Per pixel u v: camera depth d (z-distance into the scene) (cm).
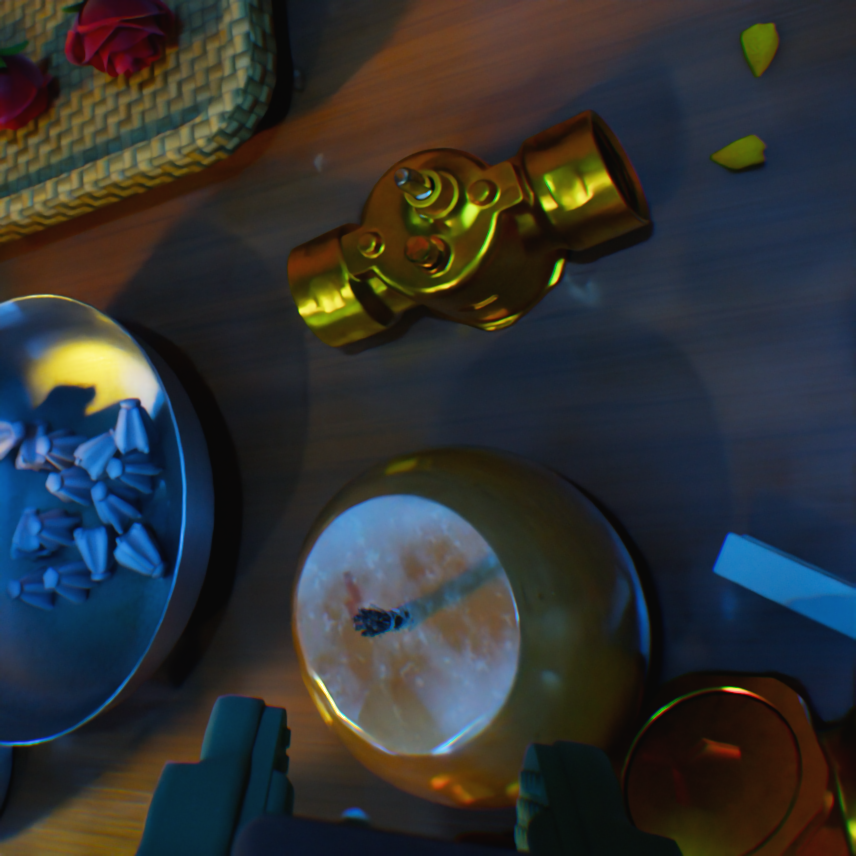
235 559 34.9
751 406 26.8
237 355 36.6
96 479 36.9
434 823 29.2
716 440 27.1
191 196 39.5
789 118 27.8
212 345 37.4
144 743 35.4
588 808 14.3
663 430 27.9
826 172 27.0
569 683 22.5
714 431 27.2
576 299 30.0
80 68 44.4
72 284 42.2
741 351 27.2
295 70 37.9
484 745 22.6
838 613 23.6
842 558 24.9
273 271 36.5
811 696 24.7
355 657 24.5
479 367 31.3
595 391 29.2
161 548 35.6
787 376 26.5
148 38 41.0
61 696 35.4
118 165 37.8
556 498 24.5
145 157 37.1
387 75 35.5
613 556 24.1
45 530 37.1
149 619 34.8
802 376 26.3
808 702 24.7
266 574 34.0
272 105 38.1
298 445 34.4
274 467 34.8
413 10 35.4
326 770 31.4
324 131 36.5
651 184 29.5
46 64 45.7
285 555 33.8
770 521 26.0
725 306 27.7
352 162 35.6
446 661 23.2
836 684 24.5
